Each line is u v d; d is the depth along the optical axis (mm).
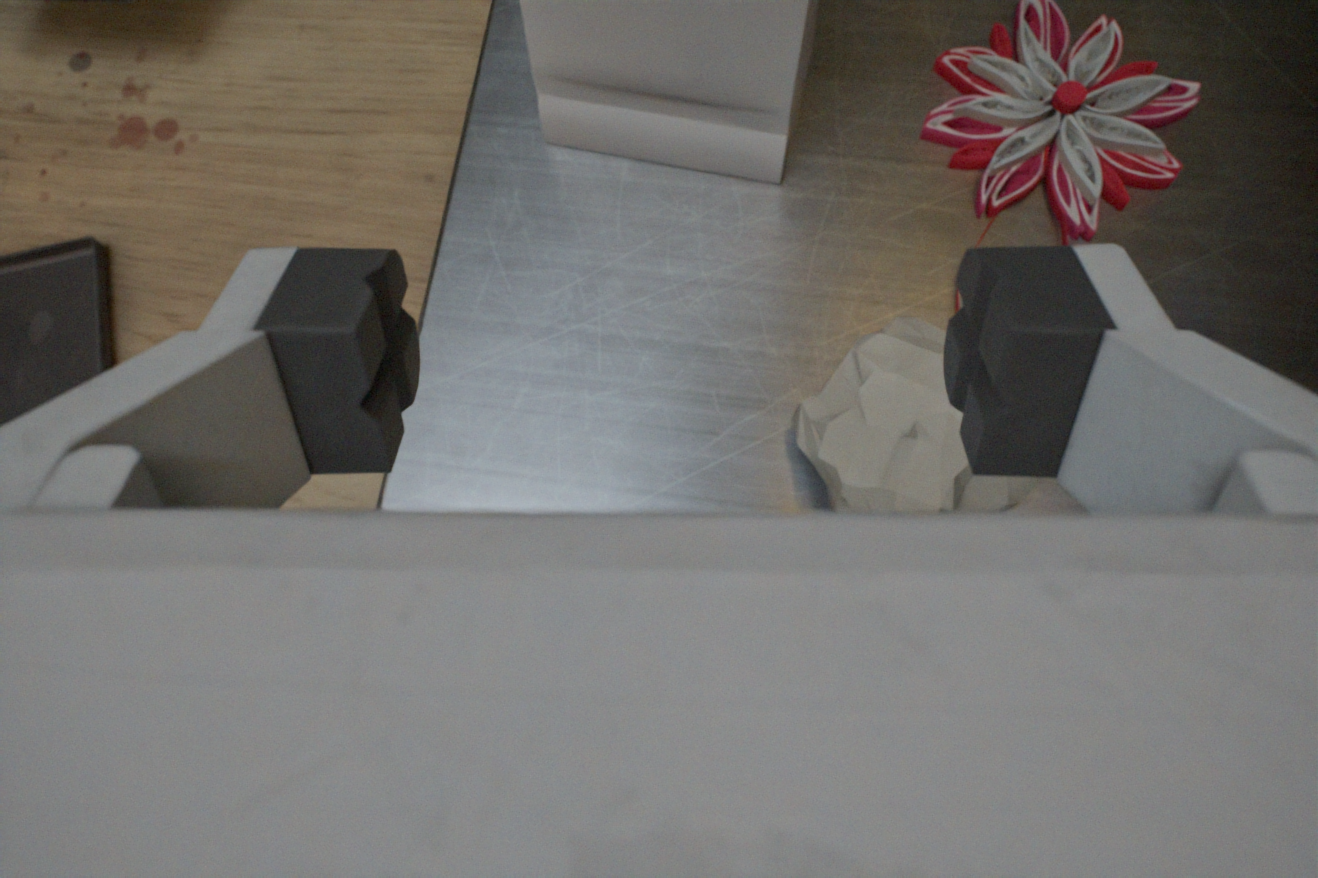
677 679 52
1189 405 84
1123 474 93
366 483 372
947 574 57
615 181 338
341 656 53
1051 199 321
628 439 312
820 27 350
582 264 330
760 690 51
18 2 449
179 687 52
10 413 387
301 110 421
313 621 55
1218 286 313
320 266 100
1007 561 58
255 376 93
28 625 55
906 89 341
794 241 327
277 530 61
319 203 408
